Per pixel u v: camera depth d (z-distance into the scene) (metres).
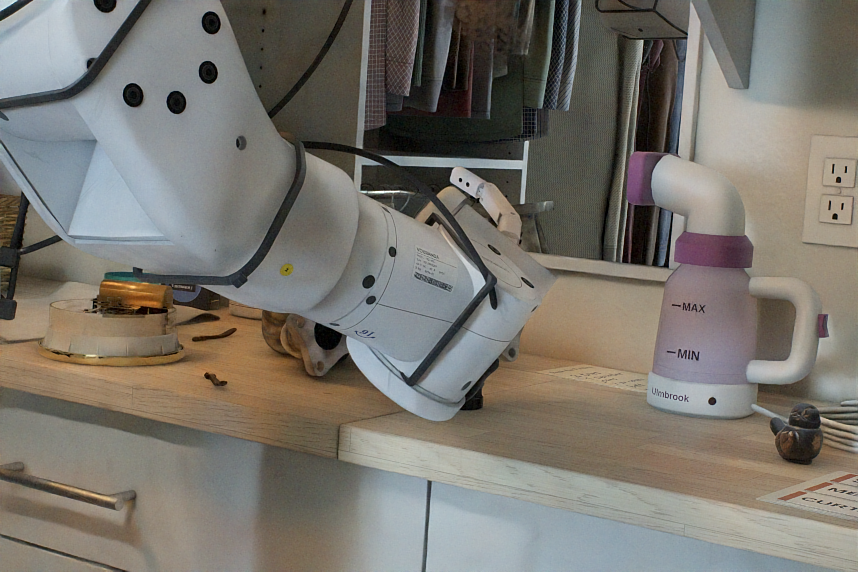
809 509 1.103
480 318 0.874
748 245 1.458
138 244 0.744
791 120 1.609
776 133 1.619
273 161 0.750
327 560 1.353
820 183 1.590
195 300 2.002
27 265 2.280
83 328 1.532
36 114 0.716
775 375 1.441
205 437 1.427
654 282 1.706
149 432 1.468
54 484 1.484
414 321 0.855
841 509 1.107
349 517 1.337
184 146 0.702
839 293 1.589
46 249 2.255
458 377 0.892
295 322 1.490
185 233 0.710
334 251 0.792
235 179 0.725
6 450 1.583
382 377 0.886
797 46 1.602
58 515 1.544
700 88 1.665
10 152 0.761
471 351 0.884
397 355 0.876
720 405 1.444
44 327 1.731
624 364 1.732
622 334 1.732
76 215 0.785
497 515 1.251
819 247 1.599
